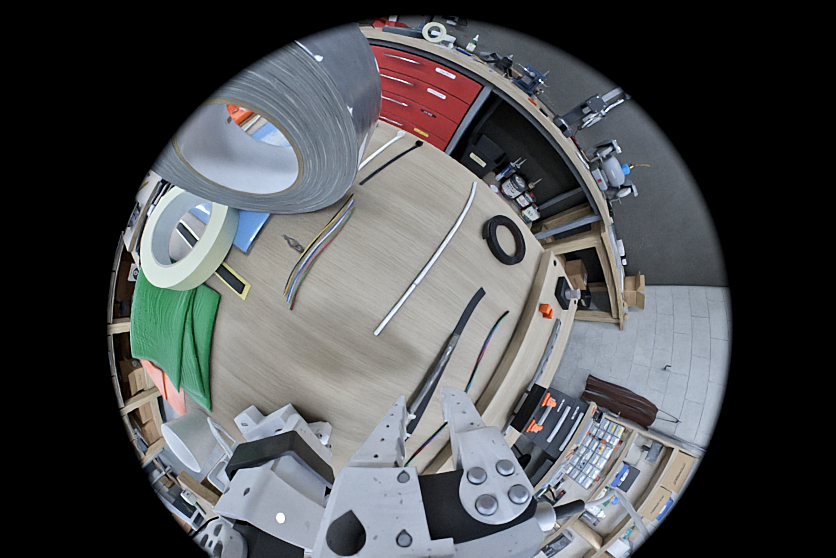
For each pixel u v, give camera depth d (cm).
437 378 14.6
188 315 5.4
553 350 18.2
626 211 39.9
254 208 6.6
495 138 64.6
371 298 12.2
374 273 12.0
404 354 13.5
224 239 5.9
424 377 14.3
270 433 8.3
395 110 40.3
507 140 61.4
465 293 14.6
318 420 11.7
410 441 14.8
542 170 69.0
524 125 42.3
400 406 8.9
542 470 61.1
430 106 34.6
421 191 12.2
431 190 12.4
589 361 110.4
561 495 57.4
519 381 16.2
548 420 81.3
